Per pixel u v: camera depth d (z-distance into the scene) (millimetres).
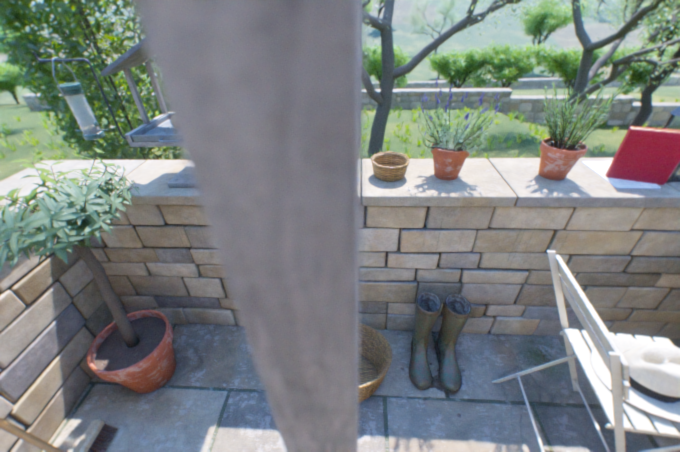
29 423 1297
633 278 1443
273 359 229
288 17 104
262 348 221
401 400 1474
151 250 1532
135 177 1458
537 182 1297
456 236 1365
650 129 1179
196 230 1431
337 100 119
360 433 1366
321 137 128
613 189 1232
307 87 117
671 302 1517
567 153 1209
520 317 1662
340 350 217
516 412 1416
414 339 1602
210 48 111
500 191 1247
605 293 1510
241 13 104
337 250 163
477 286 1541
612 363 762
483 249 1403
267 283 181
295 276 176
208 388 1552
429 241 1387
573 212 1264
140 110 1269
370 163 1501
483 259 1437
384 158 1419
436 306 1511
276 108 122
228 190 145
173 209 1377
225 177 141
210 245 1482
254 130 128
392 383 1541
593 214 1258
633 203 1198
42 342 1349
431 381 1522
